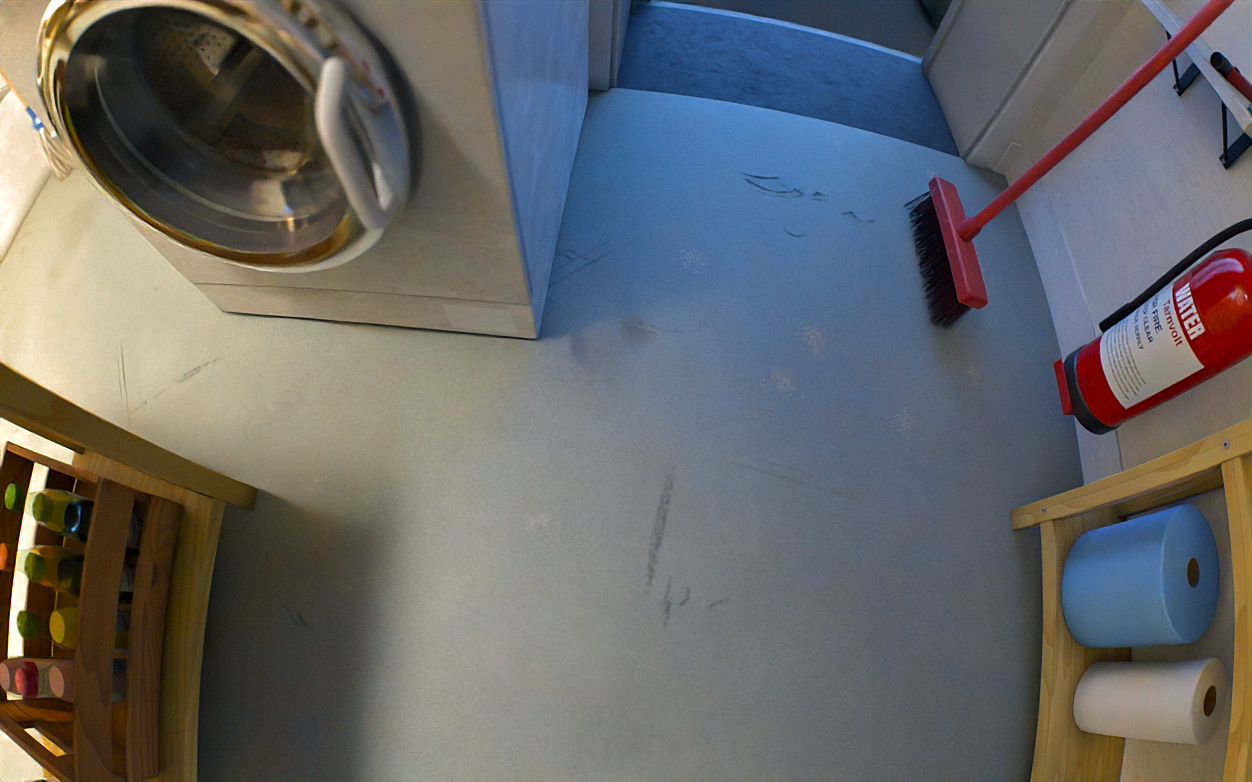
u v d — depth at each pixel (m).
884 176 0.986
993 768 0.570
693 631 0.655
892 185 0.978
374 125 0.355
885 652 0.648
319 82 0.303
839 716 0.613
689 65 1.077
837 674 0.636
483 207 0.507
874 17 1.274
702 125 0.997
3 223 0.786
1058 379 0.691
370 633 0.623
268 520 0.665
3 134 0.695
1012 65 0.801
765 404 0.780
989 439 0.779
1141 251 0.638
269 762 0.528
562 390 0.770
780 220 0.914
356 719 0.574
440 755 0.568
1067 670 0.541
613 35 0.904
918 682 0.631
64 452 0.656
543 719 0.600
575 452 0.738
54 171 0.880
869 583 0.686
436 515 0.692
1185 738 0.311
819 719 0.612
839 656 0.646
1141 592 0.433
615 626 0.653
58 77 0.237
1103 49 0.647
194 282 0.672
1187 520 0.434
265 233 0.515
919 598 0.679
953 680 0.630
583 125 0.978
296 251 0.520
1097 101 0.699
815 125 1.027
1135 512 0.595
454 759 0.568
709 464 0.742
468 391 0.761
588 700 0.614
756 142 0.989
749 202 0.925
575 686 0.620
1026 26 0.729
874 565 0.696
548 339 0.799
